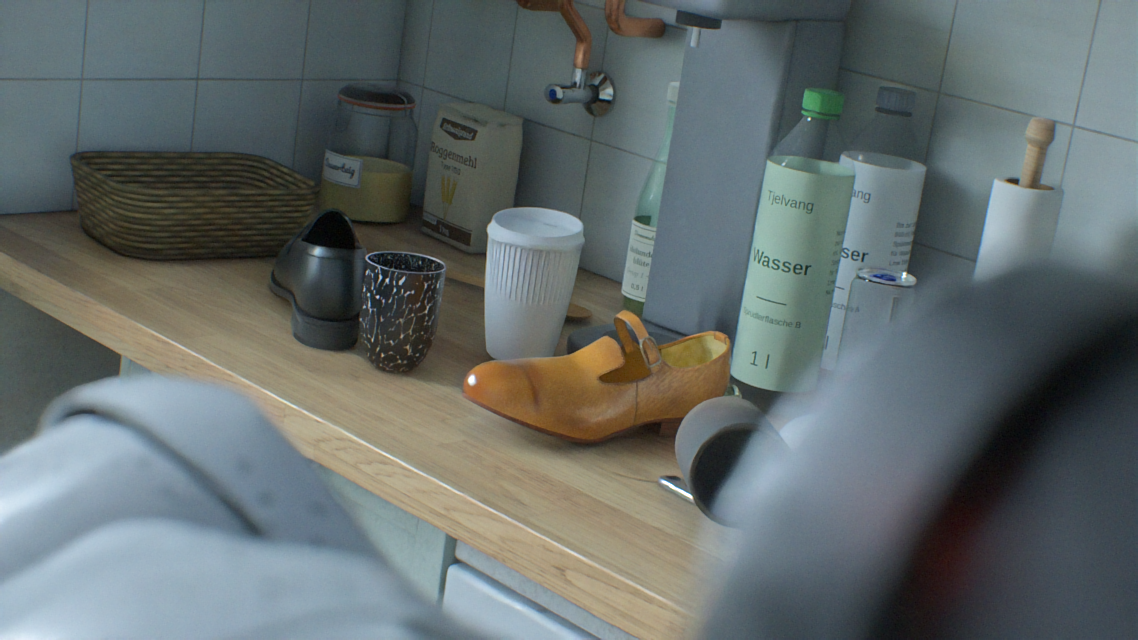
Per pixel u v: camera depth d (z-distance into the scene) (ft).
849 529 0.287
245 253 6.583
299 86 7.457
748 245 5.985
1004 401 0.292
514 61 7.326
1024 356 0.296
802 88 5.945
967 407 0.291
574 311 6.479
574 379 5.160
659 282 6.235
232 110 7.262
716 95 6.003
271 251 6.644
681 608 4.220
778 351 5.646
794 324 5.622
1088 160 5.633
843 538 0.287
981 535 0.280
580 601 4.440
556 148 7.206
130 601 0.568
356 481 5.000
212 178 6.993
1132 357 0.300
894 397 0.297
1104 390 0.293
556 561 4.486
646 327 6.237
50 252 6.308
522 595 4.842
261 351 5.594
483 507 4.653
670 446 5.295
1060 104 5.682
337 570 0.618
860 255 5.872
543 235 5.736
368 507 5.186
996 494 0.284
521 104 7.320
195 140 7.180
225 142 7.282
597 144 7.052
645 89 6.858
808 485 0.294
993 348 0.299
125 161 6.774
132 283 6.092
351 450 5.003
